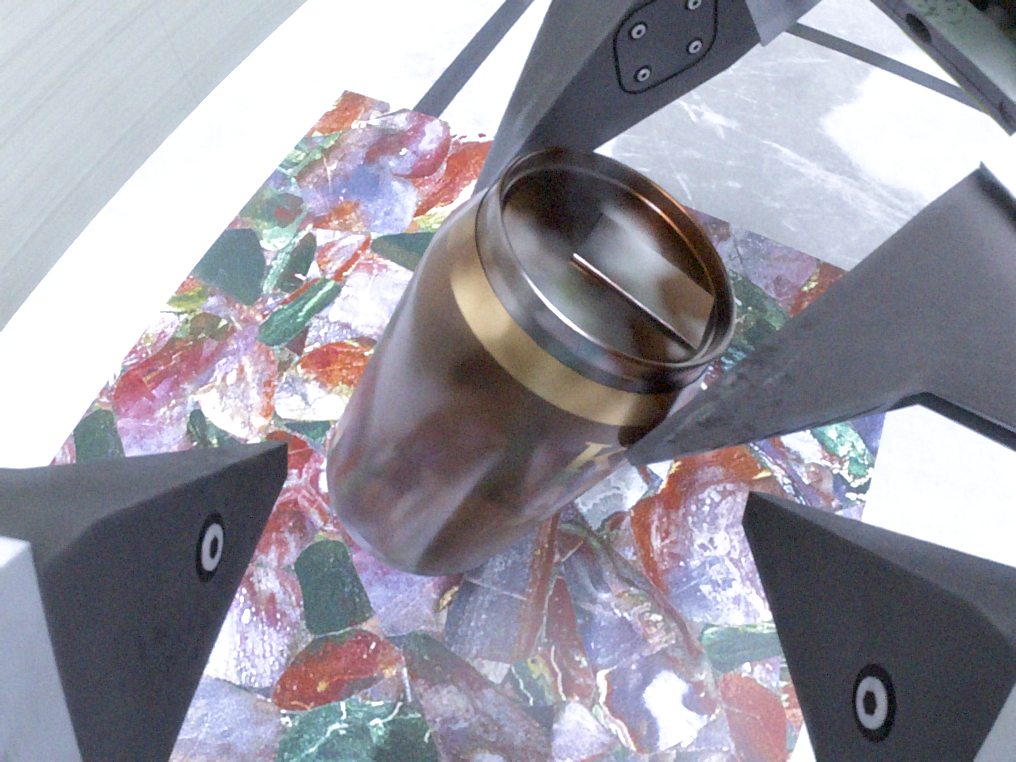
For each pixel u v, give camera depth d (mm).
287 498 247
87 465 67
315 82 352
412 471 120
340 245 299
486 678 219
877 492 250
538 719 213
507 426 99
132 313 284
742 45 116
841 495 249
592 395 94
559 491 115
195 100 738
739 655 222
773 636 225
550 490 114
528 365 93
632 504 247
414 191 314
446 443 109
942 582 58
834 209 315
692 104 346
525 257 95
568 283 96
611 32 99
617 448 102
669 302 102
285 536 240
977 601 52
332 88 349
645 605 231
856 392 77
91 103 602
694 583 234
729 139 334
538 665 221
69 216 636
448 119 338
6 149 532
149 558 59
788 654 84
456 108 341
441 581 234
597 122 117
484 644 224
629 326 97
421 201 311
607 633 226
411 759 207
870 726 62
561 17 105
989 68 78
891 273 74
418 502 126
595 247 101
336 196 312
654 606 230
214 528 74
